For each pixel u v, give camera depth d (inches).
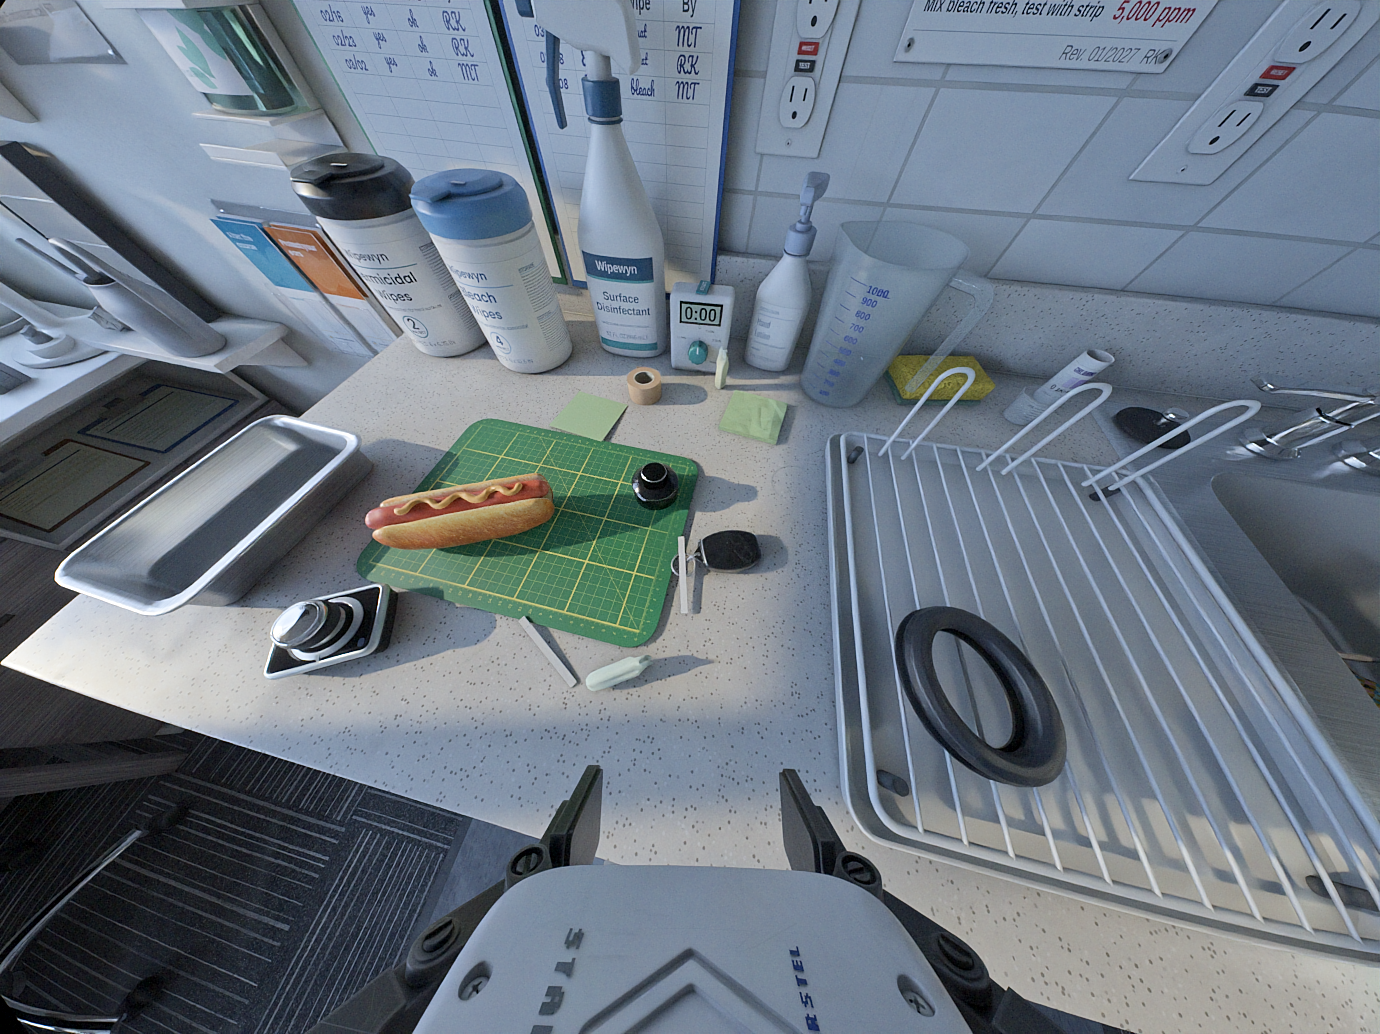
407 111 13.87
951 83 11.02
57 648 9.51
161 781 34.66
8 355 27.62
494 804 7.96
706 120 12.20
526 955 2.34
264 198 19.25
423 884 31.24
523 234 12.70
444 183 11.35
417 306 15.03
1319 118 10.22
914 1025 2.02
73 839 32.07
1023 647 9.18
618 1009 2.06
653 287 14.78
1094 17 9.59
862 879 3.53
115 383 37.82
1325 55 9.30
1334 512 14.73
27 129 18.79
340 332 25.67
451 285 15.43
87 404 36.40
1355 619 17.68
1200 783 8.48
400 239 13.25
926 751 8.65
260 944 29.07
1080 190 12.39
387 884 31.18
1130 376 16.72
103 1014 24.55
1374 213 11.48
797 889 2.83
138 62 15.16
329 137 15.79
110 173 20.07
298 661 8.87
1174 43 9.67
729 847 7.68
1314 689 9.76
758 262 15.71
